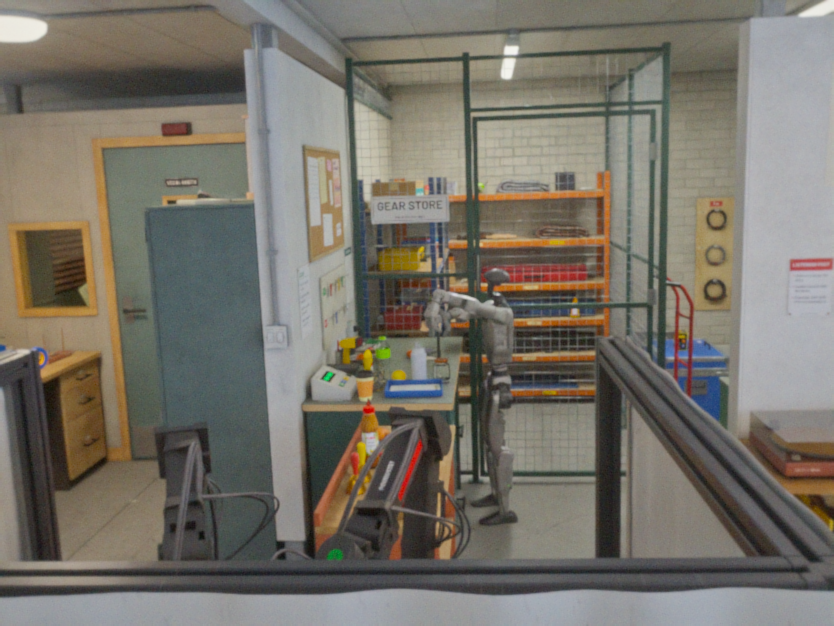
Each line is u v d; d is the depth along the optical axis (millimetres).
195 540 1139
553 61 5431
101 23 3677
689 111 6321
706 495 796
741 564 593
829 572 578
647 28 4302
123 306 5213
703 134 6341
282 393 3220
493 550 3906
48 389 4773
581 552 3853
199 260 3158
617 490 1449
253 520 3323
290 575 612
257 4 2969
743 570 591
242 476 3294
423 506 1428
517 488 4670
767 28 2743
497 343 4093
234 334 3196
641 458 1346
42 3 3245
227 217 3119
